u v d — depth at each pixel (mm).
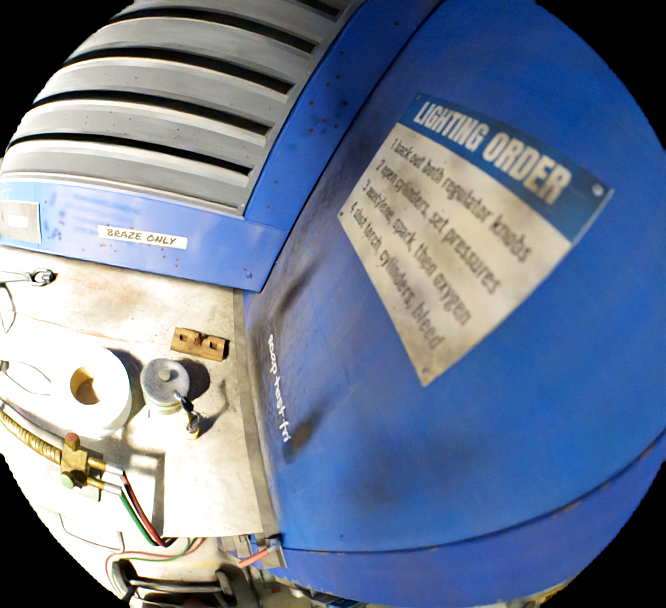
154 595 391
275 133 350
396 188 255
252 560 271
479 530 124
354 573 197
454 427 167
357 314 283
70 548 278
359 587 184
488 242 166
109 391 334
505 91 150
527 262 140
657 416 52
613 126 76
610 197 92
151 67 209
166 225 386
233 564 779
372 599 164
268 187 398
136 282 559
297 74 289
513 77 140
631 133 63
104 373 346
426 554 145
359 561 197
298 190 417
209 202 405
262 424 465
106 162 280
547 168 127
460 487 149
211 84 264
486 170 169
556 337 121
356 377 267
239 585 702
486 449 143
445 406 178
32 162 190
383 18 226
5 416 134
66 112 178
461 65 188
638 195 73
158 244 404
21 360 263
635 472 50
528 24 102
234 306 668
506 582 83
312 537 278
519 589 70
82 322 412
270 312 504
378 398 236
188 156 364
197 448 405
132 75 203
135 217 354
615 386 84
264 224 446
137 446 343
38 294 361
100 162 275
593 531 55
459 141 191
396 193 254
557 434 107
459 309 180
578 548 56
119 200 322
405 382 214
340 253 329
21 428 156
